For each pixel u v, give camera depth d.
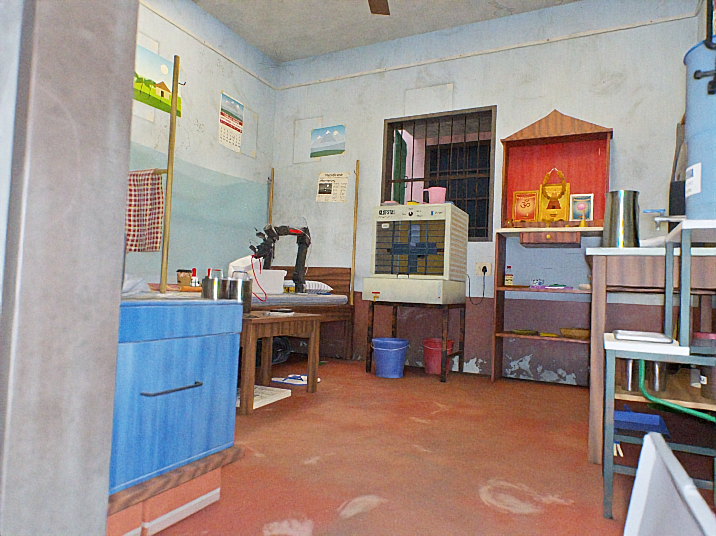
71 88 0.614
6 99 0.600
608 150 3.001
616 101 3.126
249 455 1.592
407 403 2.422
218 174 3.730
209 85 3.626
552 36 3.325
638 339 1.299
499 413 2.298
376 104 3.899
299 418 2.063
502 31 3.480
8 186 0.588
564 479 1.500
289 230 3.186
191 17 3.454
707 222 1.187
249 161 4.054
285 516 1.183
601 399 1.650
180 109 3.373
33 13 0.577
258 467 1.491
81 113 0.626
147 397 1.022
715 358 1.168
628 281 1.643
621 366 1.712
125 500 0.946
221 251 3.778
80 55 0.623
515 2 3.307
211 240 3.678
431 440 1.836
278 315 2.322
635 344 1.241
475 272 3.421
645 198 3.024
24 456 0.573
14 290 0.563
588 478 1.517
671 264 1.487
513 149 3.384
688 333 1.192
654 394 1.650
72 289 0.620
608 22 3.173
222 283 2.243
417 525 1.166
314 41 3.949
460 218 3.292
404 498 1.314
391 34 3.790
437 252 3.538
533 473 1.540
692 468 1.650
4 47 0.609
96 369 0.652
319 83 4.155
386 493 1.341
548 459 1.678
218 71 3.707
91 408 0.647
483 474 1.513
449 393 2.704
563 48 3.288
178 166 3.377
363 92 3.959
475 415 2.241
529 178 3.325
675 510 0.545
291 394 2.511
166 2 3.255
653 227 2.996
